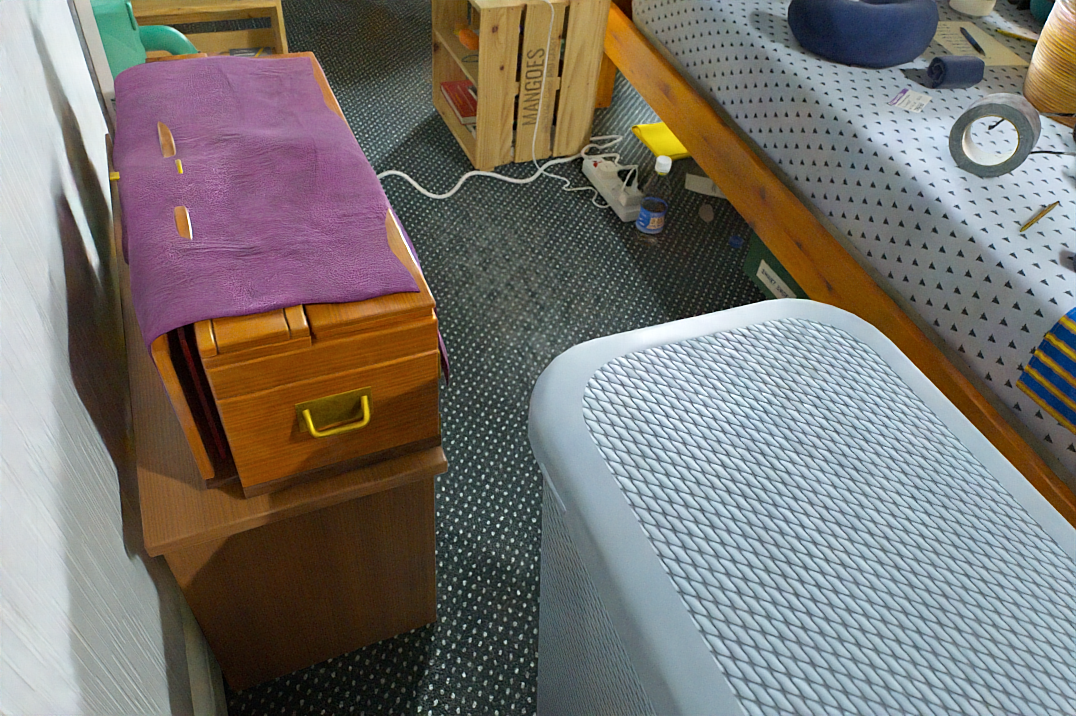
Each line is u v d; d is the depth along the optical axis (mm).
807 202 1480
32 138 799
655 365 617
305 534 854
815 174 1428
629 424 570
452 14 2006
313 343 665
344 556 916
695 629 465
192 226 724
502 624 1142
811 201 1451
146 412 833
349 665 1080
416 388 752
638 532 509
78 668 529
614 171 1941
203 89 898
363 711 1039
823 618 473
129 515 813
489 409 1430
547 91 1880
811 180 1441
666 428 569
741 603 477
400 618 1083
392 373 724
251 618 928
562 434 564
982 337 1135
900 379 633
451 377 1477
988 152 1291
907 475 558
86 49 1012
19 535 480
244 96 894
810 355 639
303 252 710
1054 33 1355
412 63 2371
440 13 1991
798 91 1444
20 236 657
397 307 681
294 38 2418
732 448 560
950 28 1668
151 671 737
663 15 1857
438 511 1267
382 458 802
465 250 1753
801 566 497
